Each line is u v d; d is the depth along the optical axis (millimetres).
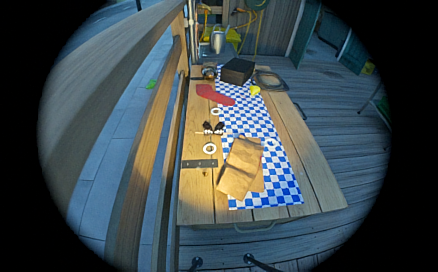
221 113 773
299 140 666
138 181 349
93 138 138
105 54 199
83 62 184
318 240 857
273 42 2551
